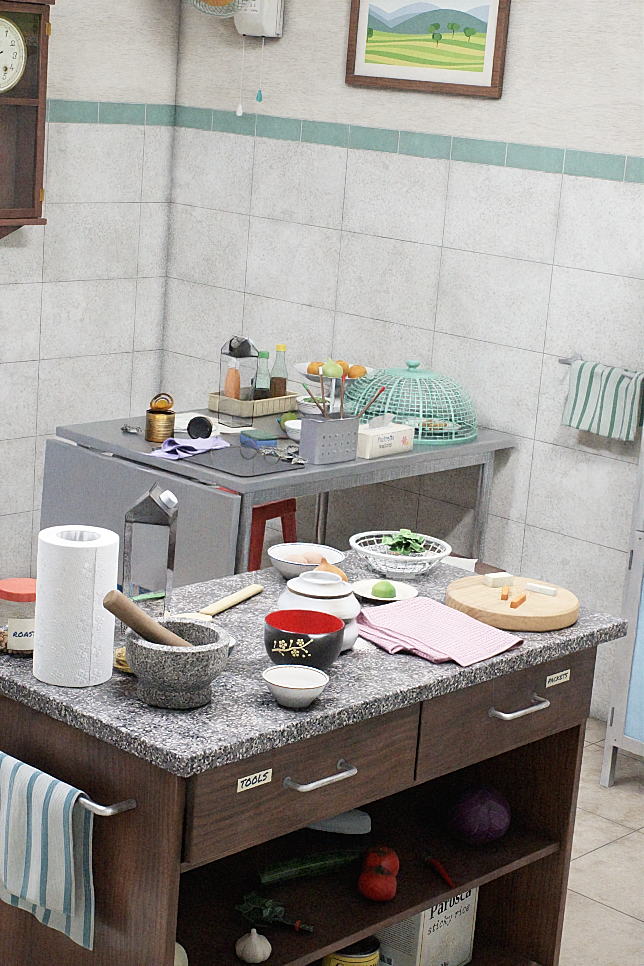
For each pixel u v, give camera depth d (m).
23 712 2.782
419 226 5.374
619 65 4.847
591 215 4.960
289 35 5.639
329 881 3.155
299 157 5.667
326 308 5.666
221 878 3.134
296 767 2.718
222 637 2.693
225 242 5.935
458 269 5.294
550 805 3.401
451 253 5.304
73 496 4.787
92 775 2.684
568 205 5.007
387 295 5.490
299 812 2.746
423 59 5.273
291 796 2.724
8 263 5.651
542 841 3.387
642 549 4.477
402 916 3.066
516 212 5.129
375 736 2.846
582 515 5.099
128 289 6.038
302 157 5.659
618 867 4.197
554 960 3.443
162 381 6.224
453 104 5.238
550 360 5.110
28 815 2.688
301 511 5.846
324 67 5.557
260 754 2.650
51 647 2.719
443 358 5.372
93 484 4.728
